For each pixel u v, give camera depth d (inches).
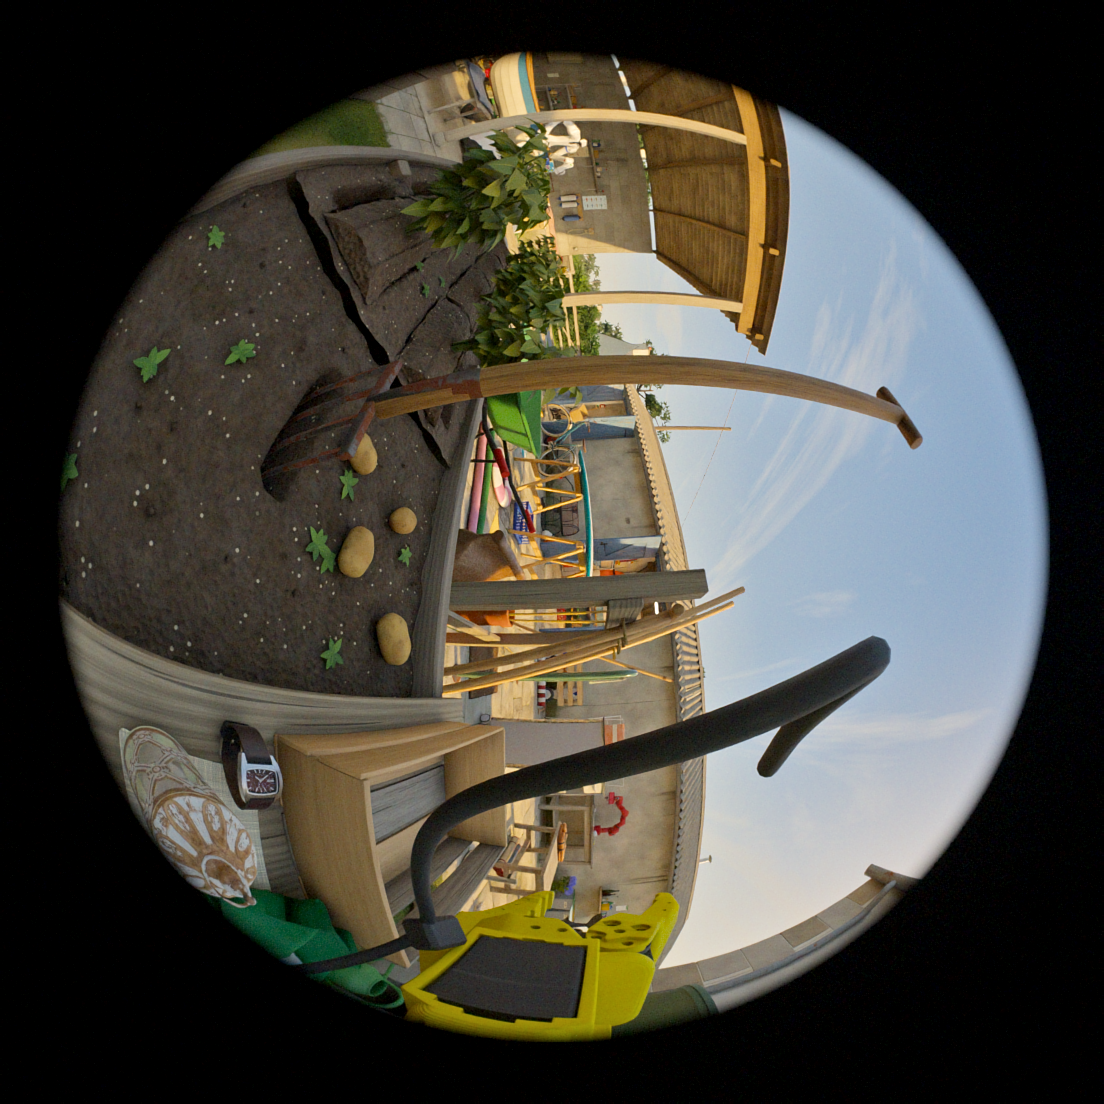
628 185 116.43
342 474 15.63
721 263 99.02
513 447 141.13
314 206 5.37
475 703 74.90
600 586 27.02
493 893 52.34
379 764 6.89
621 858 122.94
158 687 2.27
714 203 70.28
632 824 134.66
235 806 3.05
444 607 24.53
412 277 18.82
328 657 13.13
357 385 16.01
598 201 135.18
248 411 8.33
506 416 57.42
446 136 24.52
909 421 8.28
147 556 3.60
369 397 11.66
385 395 11.50
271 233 4.40
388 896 6.05
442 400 11.73
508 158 6.78
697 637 251.33
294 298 8.73
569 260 192.73
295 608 11.60
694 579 25.97
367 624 17.44
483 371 11.10
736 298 103.24
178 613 4.96
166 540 4.58
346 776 5.62
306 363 11.42
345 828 4.80
